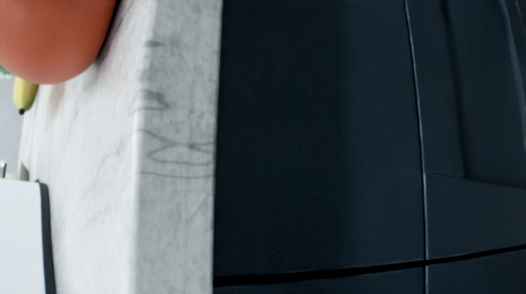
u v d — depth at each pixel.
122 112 0.140
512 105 0.406
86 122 0.194
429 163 0.262
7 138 2.198
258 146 0.181
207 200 0.134
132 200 0.120
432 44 0.296
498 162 0.354
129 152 0.126
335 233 0.199
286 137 0.191
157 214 0.123
